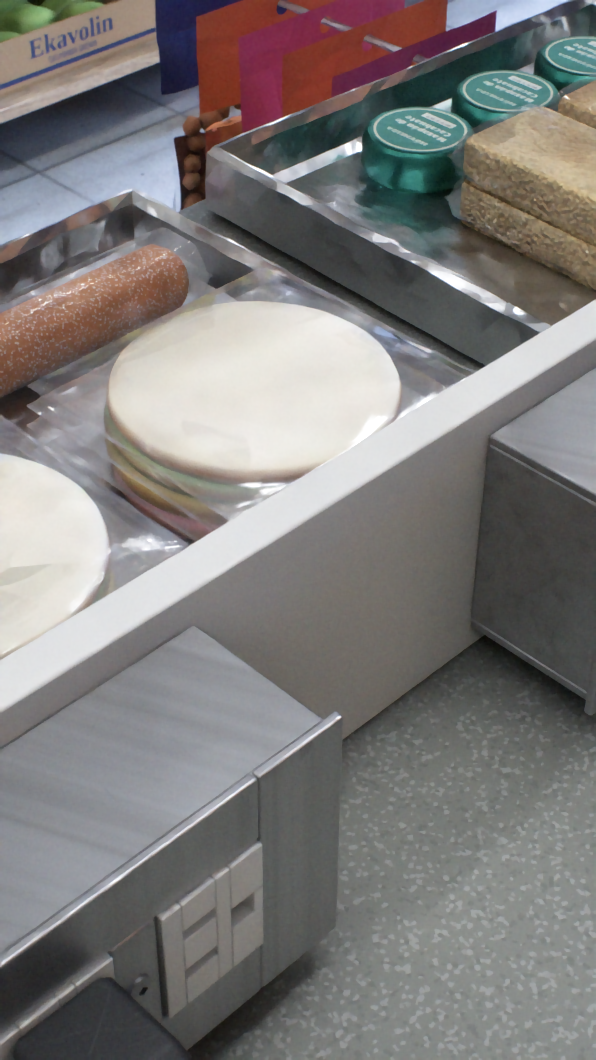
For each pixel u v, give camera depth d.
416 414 0.408
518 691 0.454
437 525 0.421
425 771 0.431
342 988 0.380
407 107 0.677
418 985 0.381
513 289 0.602
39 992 0.305
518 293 0.600
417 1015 0.375
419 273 0.575
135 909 0.315
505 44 0.724
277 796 0.334
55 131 2.807
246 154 0.646
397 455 0.395
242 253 0.577
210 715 0.341
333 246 0.605
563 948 0.389
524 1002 0.378
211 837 0.323
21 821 0.320
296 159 0.667
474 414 0.409
